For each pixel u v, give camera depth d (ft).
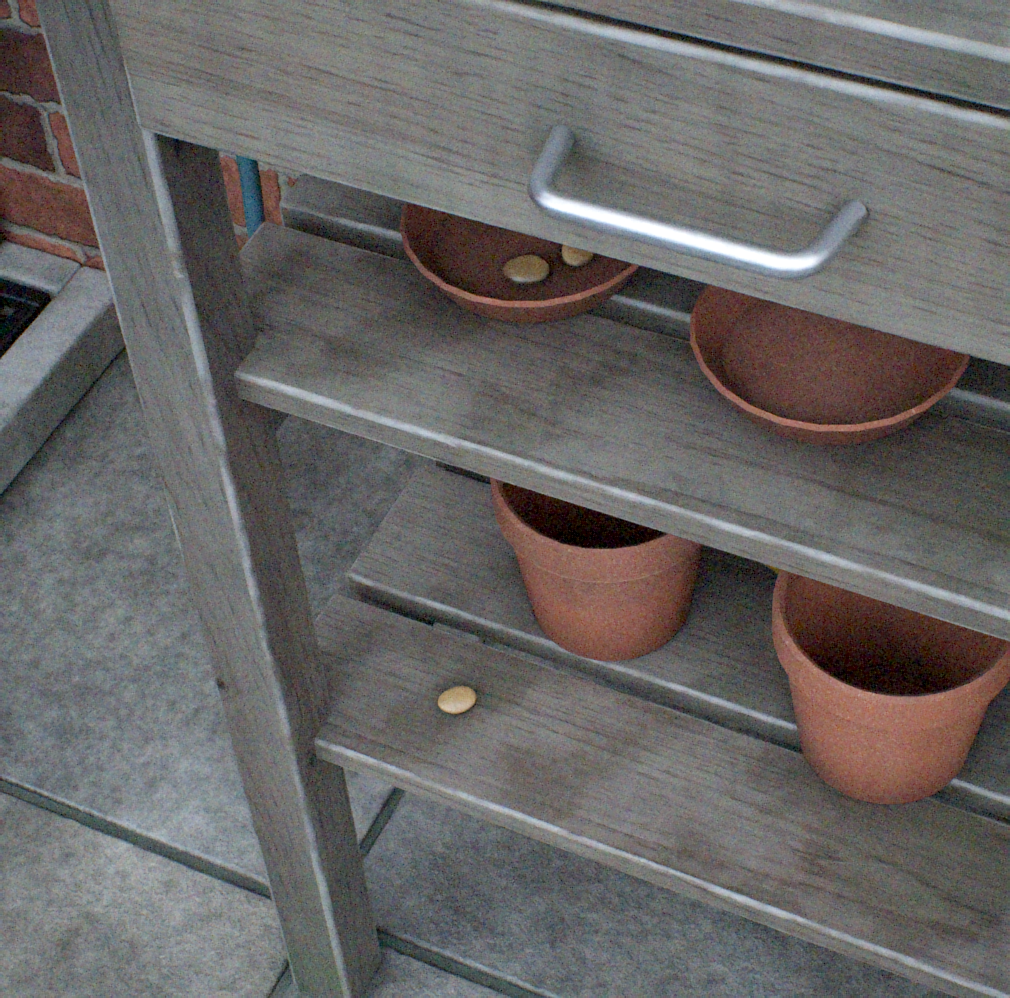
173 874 4.897
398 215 3.530
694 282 3.382
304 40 2.587
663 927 4.735
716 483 3.091
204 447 3.356
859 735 3.650
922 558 2.976
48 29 2.830
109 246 3.102
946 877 3.729
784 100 2.328
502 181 2.606
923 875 3.734
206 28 2.648
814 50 2.268
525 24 2.415
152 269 3.095
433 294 3.396
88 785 5.074
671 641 4.112
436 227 3.468
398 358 3.302
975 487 3.059
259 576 3.589
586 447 3.153
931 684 3.981
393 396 3.247
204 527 3.520
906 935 3.657
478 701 4.040
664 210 2.520
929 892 3.711
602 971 4.670
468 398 3.235
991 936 3.647
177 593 5.460
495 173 2.602
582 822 3.846
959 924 3.666
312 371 3.293
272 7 2.572
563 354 3.288
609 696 4.032
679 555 3.831
